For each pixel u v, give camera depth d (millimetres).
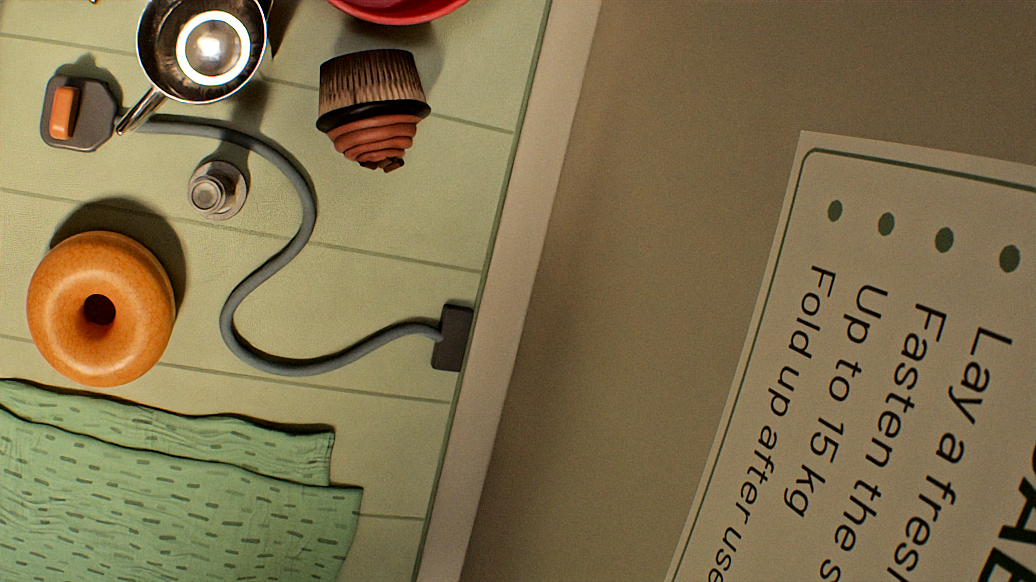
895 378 246
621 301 445
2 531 429
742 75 363
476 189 486
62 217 409
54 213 407
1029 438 188
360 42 441
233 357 462
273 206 449
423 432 514
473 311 497
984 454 203
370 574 529
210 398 463
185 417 459
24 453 425
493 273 563
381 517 520
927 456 225
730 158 364
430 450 519
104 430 441
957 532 206
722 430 335
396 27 446
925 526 219
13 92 381
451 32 457
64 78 381
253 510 483
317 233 461
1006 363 201
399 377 500
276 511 488
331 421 492
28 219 402
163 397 454
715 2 393
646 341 412
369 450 505
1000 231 211
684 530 347
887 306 255
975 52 226
